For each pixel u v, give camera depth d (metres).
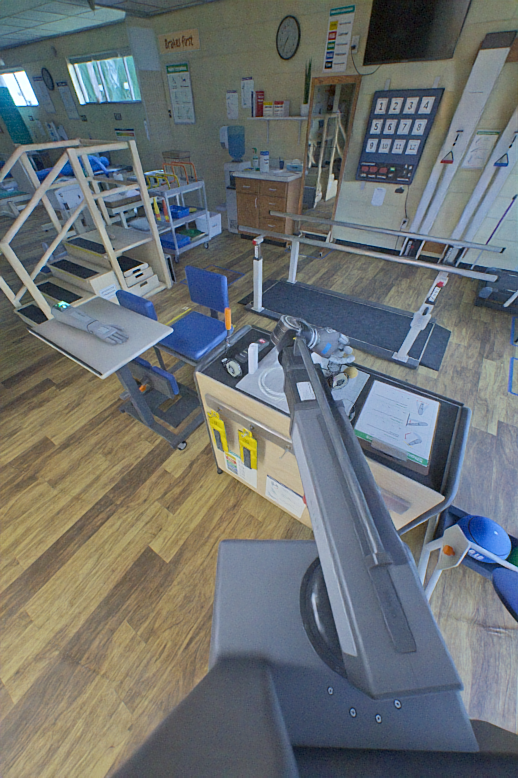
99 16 3.728
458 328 2.721
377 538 0.310
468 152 2.907
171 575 1.364
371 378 0.992
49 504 1.623
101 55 4.554
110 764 0.979
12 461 1.826
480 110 2.610
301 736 0.330
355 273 3.615
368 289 3.310
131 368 1.710
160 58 4.038
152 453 1.841
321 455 0.416
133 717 1.052
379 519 0.351
